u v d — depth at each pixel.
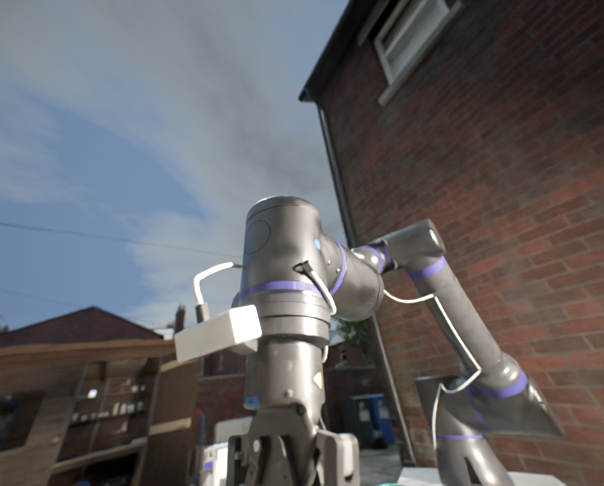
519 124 2.017
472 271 2.078
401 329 2.500
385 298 2.701
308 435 0.226
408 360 2.402
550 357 1.695
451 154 2.378
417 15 3.215
